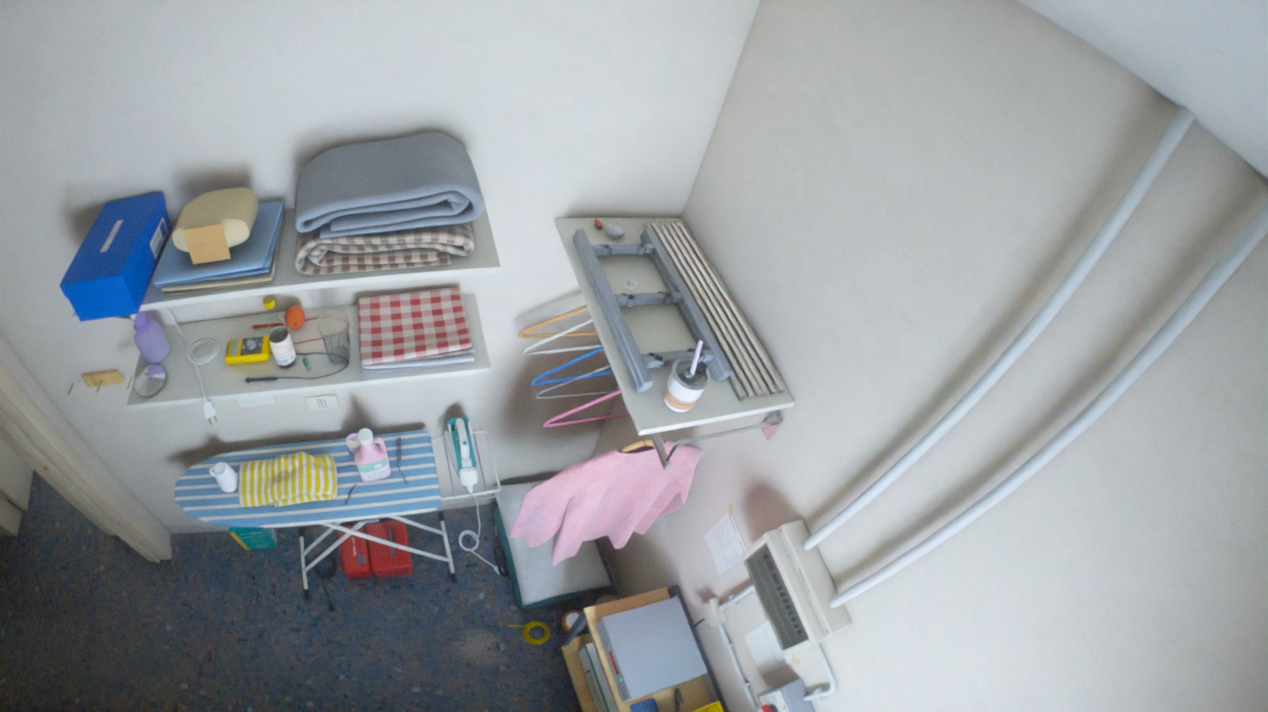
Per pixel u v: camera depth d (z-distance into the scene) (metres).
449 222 1.097
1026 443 0.680
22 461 1.764
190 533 2.123
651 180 1.520
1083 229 0.551
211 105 0.882
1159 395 0.452
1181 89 0.290
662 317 1.333
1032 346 0.664
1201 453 0.385
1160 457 0.447
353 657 2.038
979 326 0.761
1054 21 0.492
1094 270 0.543
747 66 1.245
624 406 2.249
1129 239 0.479
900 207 0.893
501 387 2.048
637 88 1.269
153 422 1.505
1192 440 0.400
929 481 0.881
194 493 1.525
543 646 2.329
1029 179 0.625
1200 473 0.385
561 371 2.091
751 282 1.371
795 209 1.176
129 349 1.240
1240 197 0.310
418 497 1.807
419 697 2.005
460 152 1.170
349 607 2.196
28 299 0.917
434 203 1.078
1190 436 0.403
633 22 1.118
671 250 1.502
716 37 1.204
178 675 1.626
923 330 0.880
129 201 0.909
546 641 2.350
